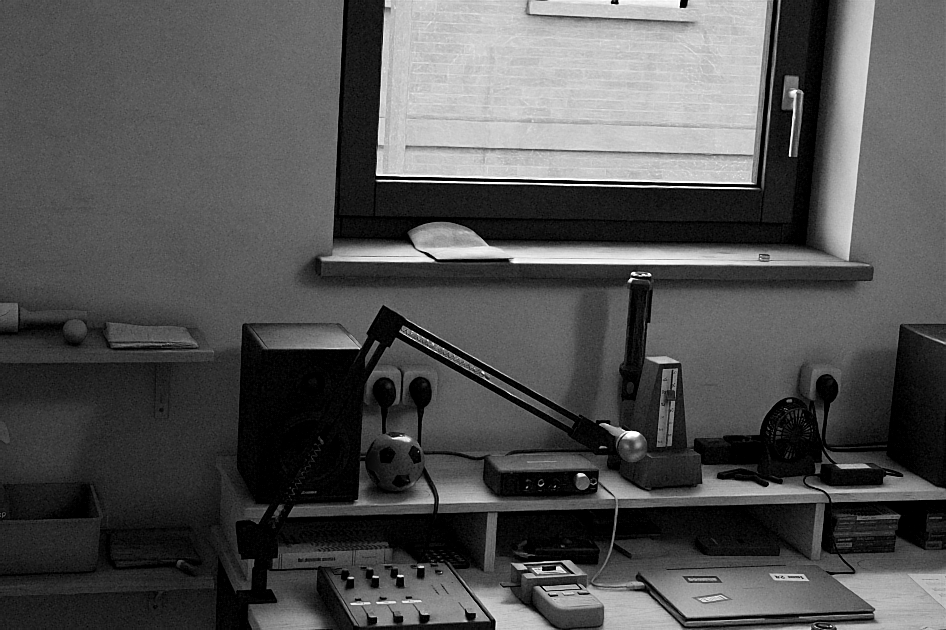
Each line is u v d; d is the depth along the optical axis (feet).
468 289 11.436
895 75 11.915
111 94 10.633
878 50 11.848
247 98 10.843
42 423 10.902
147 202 10.809
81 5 10.492
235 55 10.775
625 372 11.338
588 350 11.729
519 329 11.578
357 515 10.398
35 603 11.106
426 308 11.389
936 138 12.081
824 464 11.397
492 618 9.562
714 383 12.008
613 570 10.854
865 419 12.355
